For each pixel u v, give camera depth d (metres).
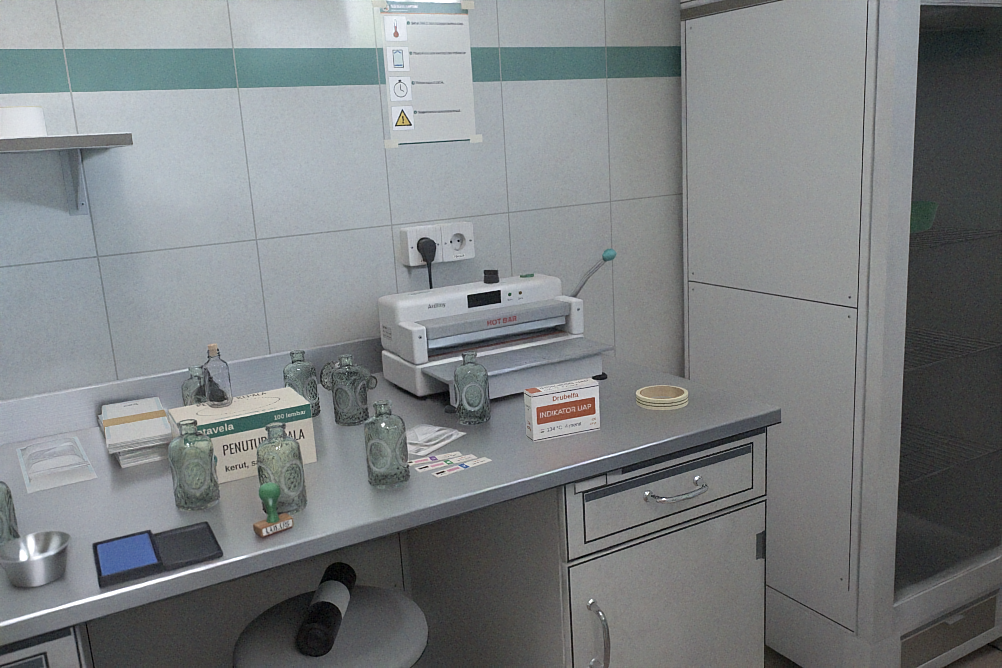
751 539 1.637
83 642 1.722
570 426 1.490
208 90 1.724
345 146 1.878
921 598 2.084
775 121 2.009
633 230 2.297
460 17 1.959
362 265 1.942
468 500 1.277
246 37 1.743
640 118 2.249
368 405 1.733
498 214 2.090
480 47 1.996
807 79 1.914
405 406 1.712
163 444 1.496
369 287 1.958
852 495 1.990
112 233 1.681
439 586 1.919
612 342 2.324
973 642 2.237
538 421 1.465
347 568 1.597
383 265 1.966
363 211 1.922
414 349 1.707
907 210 1.825
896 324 1.869
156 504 1.305
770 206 2.063
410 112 1.938
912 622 2.082
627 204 2.273
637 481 1.472
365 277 1.950
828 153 1.898
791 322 2.064
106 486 1.389
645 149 2.273
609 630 1.497
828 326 1.972
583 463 1.372
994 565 2.219
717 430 1.504
